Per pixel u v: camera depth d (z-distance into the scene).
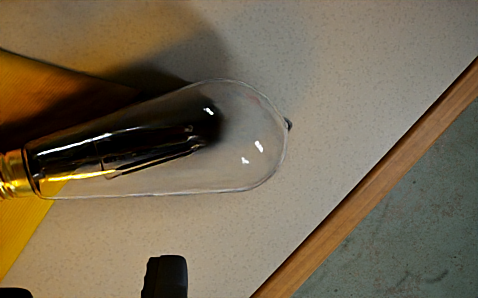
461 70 0.409
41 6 0.327
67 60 0.335
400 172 0.405
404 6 0.391
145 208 0.358
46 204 0.340
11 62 0.325
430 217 1.510
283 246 0.387
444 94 0.408
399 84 0.397
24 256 0.341
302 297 1.433
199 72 0.357
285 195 0.383
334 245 0.397
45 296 0.347
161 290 0.203
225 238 0.375
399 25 0.392
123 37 0.342
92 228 0.350
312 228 0.391
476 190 1.540
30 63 0.328
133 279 0.361
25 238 0.339
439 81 0.405
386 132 0.398
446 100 0.408
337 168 0.391
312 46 0.376
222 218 0.373
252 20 0.363
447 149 1.500
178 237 0.366
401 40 0.393
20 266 0.341
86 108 0.340
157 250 0.363
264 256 0.384
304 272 0.393
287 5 0.368
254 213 0.378
